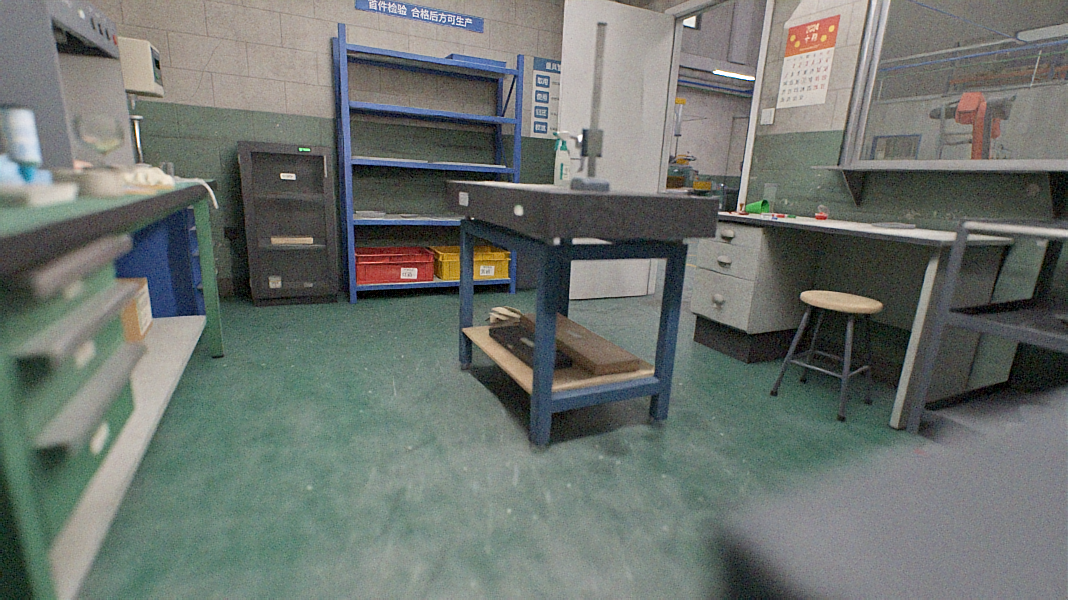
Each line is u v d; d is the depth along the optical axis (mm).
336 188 3555
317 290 3279
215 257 3330
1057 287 1883
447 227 3979
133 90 2260
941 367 2000
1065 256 1858
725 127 13540
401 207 3785
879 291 2397
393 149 3661
